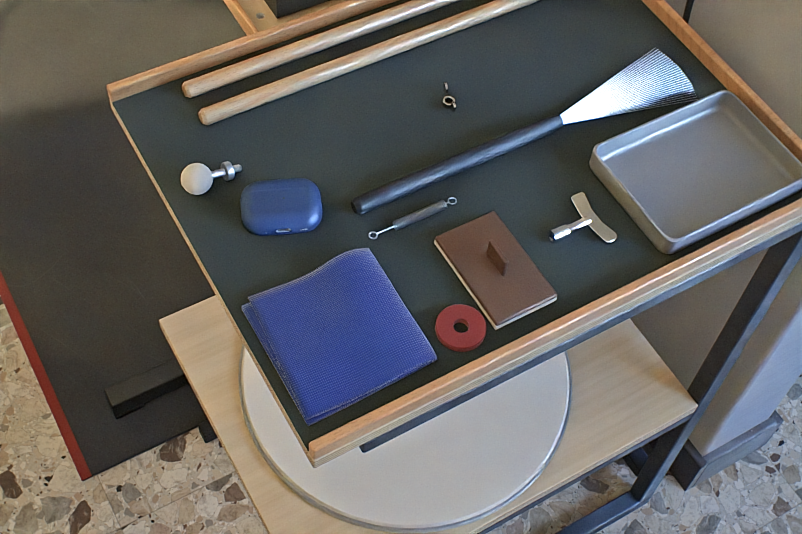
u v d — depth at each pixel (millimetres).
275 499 1117
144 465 1446
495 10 1010
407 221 878
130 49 1863
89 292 1585
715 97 955
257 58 952
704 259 868
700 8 1090
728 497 1474
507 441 1159
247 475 1130
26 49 1848
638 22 1029
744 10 1036
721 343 1126
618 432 1185
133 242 1639
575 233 884
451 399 810
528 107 959
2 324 1553
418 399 775
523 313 831
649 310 1399
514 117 951
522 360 825
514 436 1163
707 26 1092
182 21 1909
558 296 848
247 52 972
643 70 994
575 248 875
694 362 1352
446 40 999
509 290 838
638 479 1411
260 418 1156
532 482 1140
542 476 1150
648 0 1038
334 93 954
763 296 1034
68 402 1484
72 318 1558
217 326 1228
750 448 1486
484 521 1118
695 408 1213
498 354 799
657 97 976
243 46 964
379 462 1137
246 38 965
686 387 1392
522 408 1183
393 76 970
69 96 1795
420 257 861
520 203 898
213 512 1416
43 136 1743
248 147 913
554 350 844
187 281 1606
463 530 1111
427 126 939
